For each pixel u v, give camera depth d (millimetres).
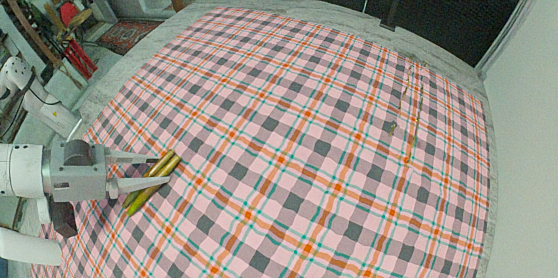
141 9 2133
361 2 1650
